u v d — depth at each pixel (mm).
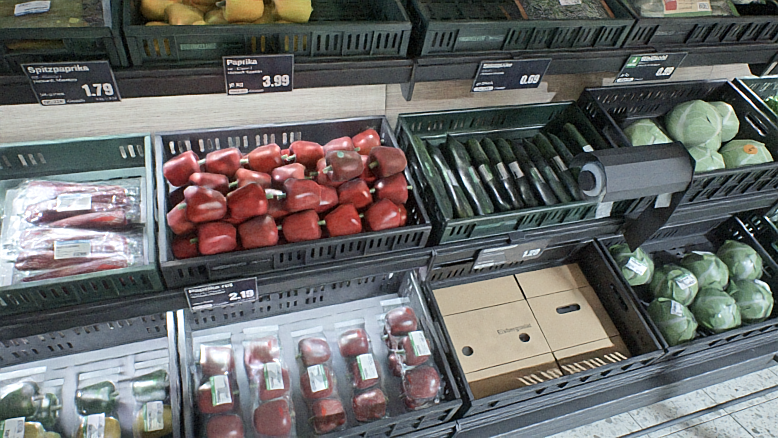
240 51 1100
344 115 1457
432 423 1267
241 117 1363
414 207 1298
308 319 1421
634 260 1569
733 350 1603
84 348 1242
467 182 1359
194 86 1101
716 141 1612
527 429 1370
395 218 1182
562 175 1502
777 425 1535
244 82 1119
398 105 1498
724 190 1566
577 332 1515
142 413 1124
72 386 1205
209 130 1281
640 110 1758
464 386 1255
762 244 1894
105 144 1223
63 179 1247
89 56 1011
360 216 1189
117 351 1271
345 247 1191
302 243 1120
